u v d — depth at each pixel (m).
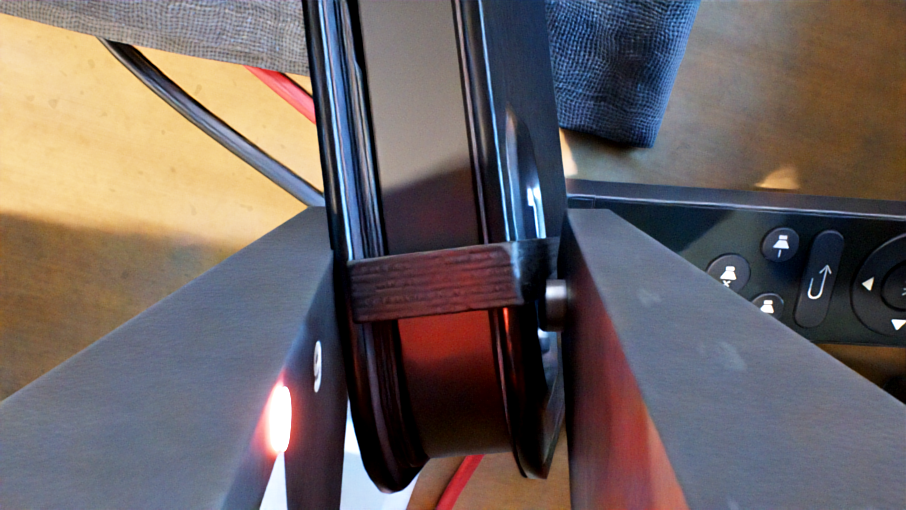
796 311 0.295
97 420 0.063
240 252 0.099
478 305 0.097
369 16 0.101
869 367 0.324
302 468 0.081
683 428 0.062
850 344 0.301
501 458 0.336
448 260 0.097
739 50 0.280
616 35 0.271
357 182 0.102
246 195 0.295
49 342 0.315
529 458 0.100
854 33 0.279
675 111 0.287
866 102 0.287
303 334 0.081
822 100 0.287
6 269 0.304
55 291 0.307
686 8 0.265
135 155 0.289
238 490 0.057
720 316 0.082
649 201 0.280
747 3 0.275
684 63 0.281
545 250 0.121
